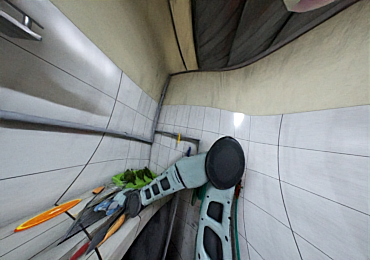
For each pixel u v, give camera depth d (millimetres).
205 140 868
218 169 167
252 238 596
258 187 607
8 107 451
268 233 577
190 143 925
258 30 2135
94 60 552
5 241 449
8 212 493
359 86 597
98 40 575
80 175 561
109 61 592
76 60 518
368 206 530
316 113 600
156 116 1126
